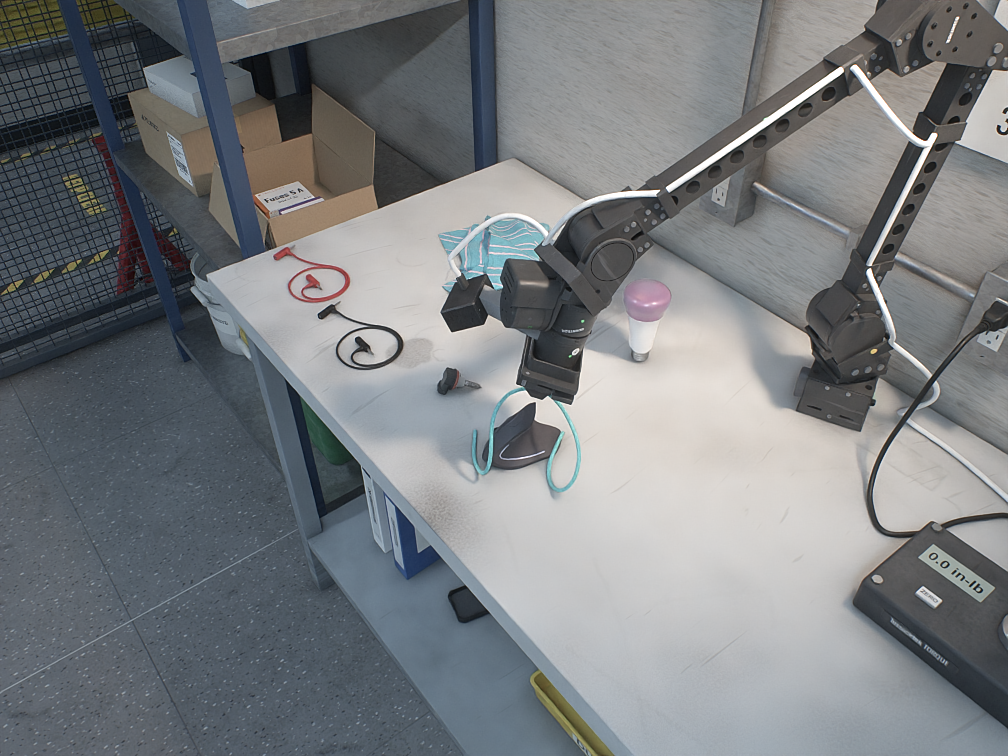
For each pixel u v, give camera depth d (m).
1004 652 0.882
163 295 2.527
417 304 1.418
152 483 2.324
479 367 1.298
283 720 1.823
